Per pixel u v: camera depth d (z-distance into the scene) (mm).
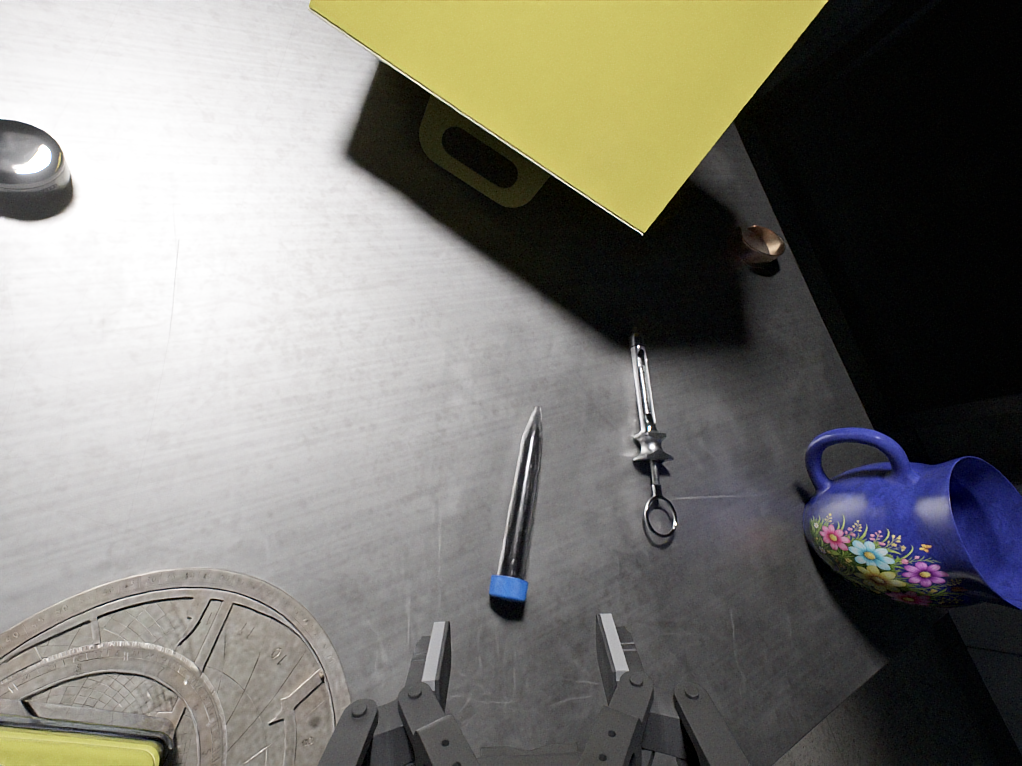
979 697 1738
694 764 191
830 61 2180
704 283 514
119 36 341
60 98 314
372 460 320
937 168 3172
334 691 269
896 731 1593
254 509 285
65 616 237
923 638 1775
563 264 442
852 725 1531
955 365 2483
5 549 241
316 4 314
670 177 334
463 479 341
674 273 500
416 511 322
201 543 271
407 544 313
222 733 246
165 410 283
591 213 478
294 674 266
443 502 331
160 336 294
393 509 316
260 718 255
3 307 269
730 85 307
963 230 3032
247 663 259
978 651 1664
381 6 310
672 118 318
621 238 484
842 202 2554
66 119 311
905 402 2204
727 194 582
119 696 238
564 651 333
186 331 300
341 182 375
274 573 280
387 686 285
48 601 242
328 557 293
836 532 417
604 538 372
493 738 300
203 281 313
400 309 362
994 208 3329
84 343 278
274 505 290
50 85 314
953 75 3827
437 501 329
